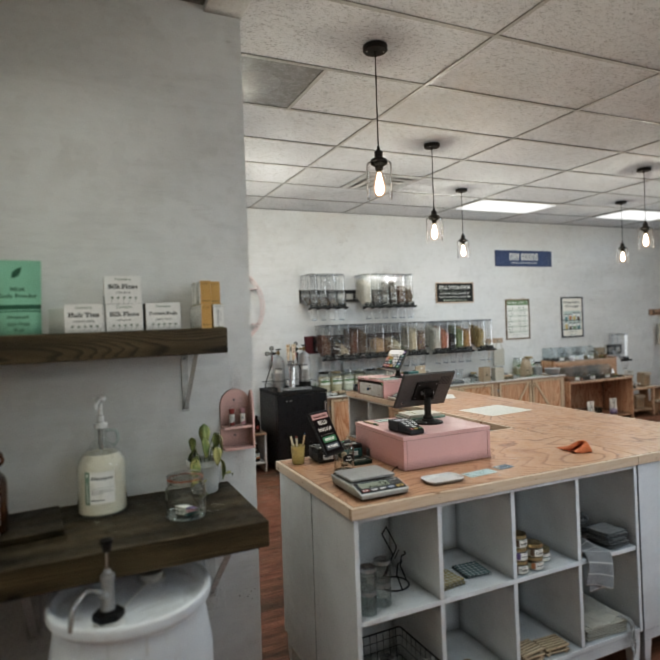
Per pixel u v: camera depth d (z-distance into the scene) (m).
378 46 2.802
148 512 1.951
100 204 2.123
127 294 1.885
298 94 3.423
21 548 1.674
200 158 2.280
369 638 2.464
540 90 3.508
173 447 2.223
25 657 2.006
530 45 2.905
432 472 2.437
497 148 4.682
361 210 7.084
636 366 9.423
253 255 6.694
